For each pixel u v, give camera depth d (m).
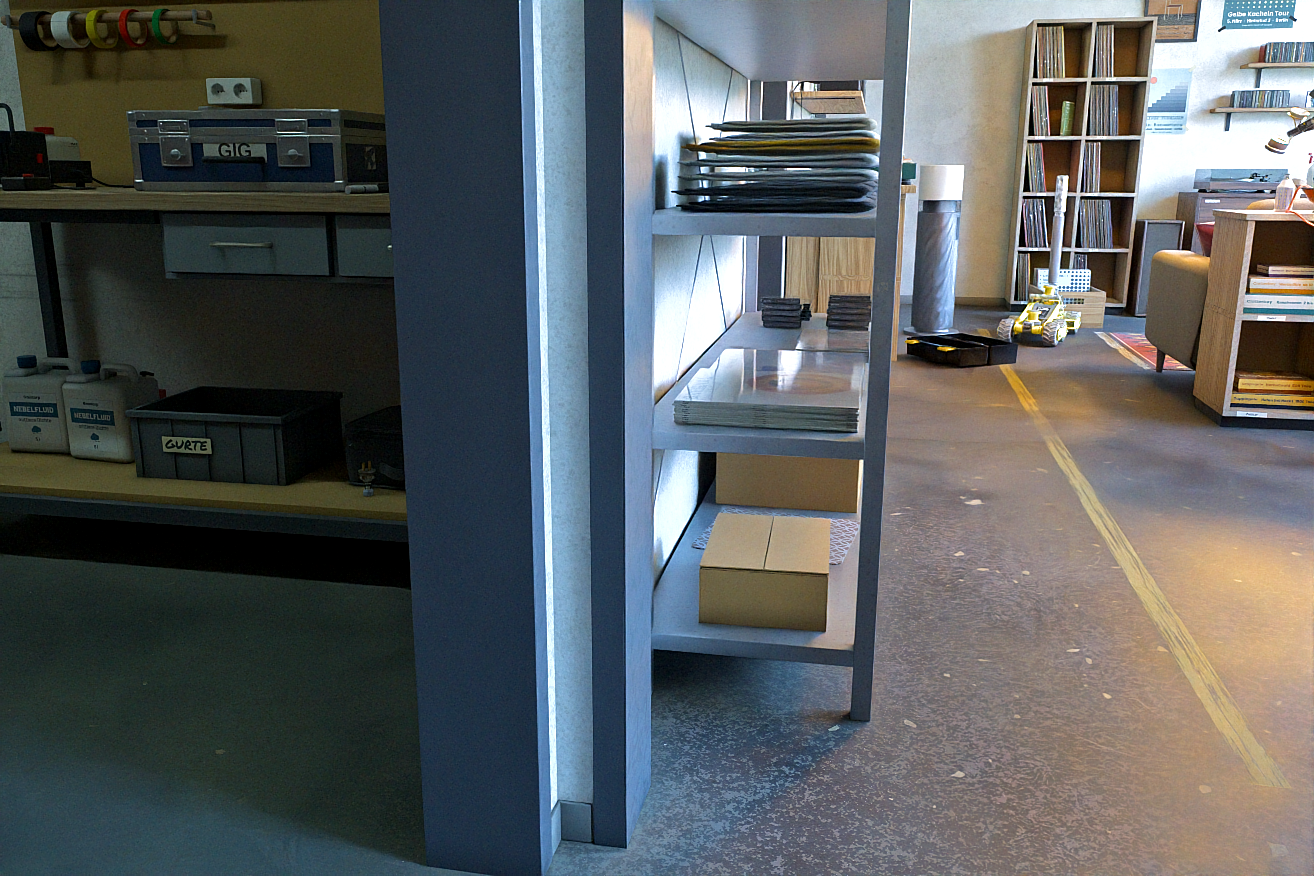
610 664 1.448
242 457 2.580
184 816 1.585
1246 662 2.093
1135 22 6.772
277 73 2.852
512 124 1.206
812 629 1.917
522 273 1.244
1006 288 7.488
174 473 2.626
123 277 3.104
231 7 2.835
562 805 1.517
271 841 1.526
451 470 1.322
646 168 1.407
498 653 1.370
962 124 7.377
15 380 2.821
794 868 1.471
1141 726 1.850
